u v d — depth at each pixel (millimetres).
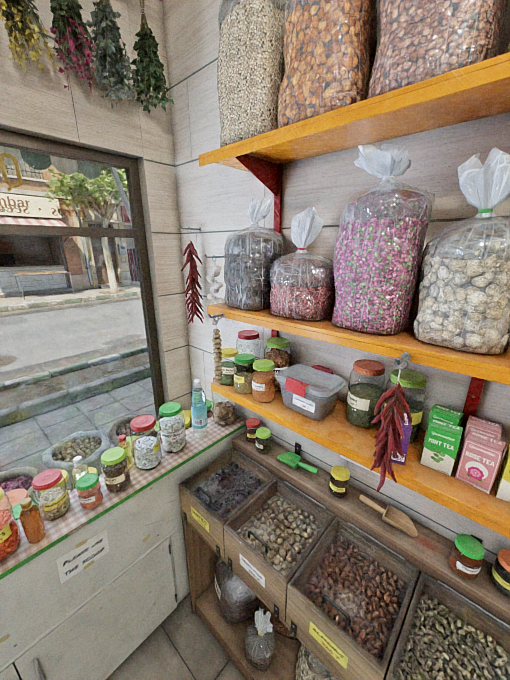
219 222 1360
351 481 1195
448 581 876
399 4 574
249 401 1127
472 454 712
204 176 1356
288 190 1078
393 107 593
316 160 981
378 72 626
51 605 975
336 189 958
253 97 845
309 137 807
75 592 1031
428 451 780
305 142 846
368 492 1152
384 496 1107
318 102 715
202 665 1334
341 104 700
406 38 571
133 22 1216
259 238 1000
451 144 736
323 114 689
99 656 1170
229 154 908
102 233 1354
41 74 1042
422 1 550
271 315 997
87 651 1122
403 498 1055
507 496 681
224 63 870
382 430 703
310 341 1170
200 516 1185
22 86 1012
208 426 1509
